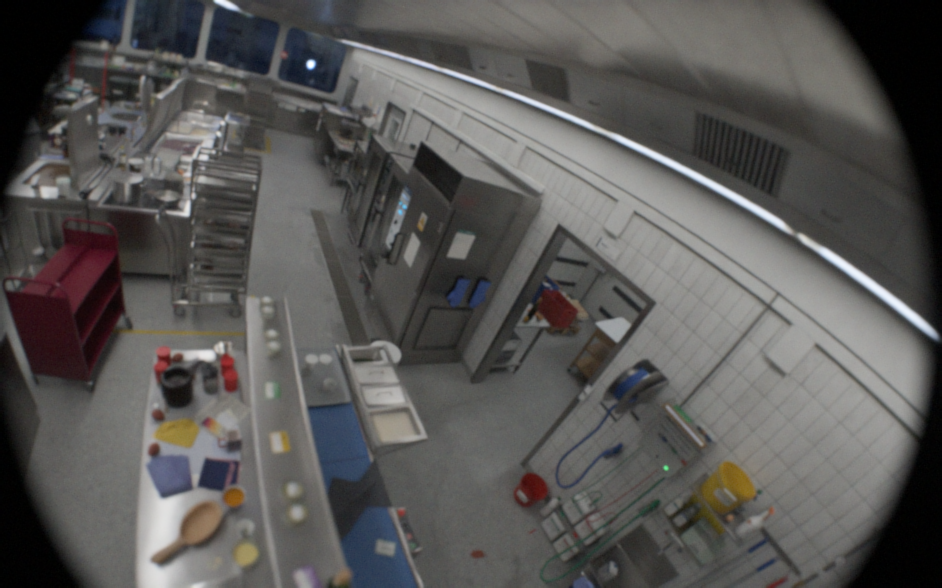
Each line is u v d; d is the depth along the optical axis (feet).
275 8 26.143
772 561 5.506
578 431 10.254
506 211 11.279
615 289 23.113
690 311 7.836
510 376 15.943
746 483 6.438
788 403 6.027
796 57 2.141
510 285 12.927
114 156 11.709
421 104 19.341
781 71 2.496
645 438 8.206
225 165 8.961
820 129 3.011
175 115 17.928
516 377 16.058
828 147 3.267
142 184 11.017
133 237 10.245
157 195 10.690
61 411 6.824
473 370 14.493
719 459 7.047
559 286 23.013
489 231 11.496
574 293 25.925
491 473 11.313
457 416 12.781
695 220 7.588
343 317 14.670
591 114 7.319
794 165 3.955
